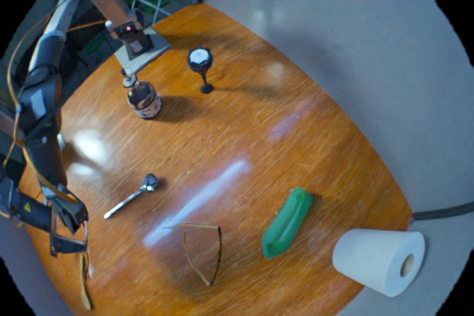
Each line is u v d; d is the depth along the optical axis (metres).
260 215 0.461
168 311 0.403
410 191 0.425
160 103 0.496
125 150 0.494
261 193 0.472
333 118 0.512
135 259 0.434
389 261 0.221
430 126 0.260
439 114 0.217
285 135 0.501
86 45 1.526
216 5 0.587
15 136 0.103
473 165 0.132
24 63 0.650
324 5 0.302
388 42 0.242
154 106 0.471
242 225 0.457
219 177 0.480
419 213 0.407
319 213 0.460
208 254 0.442
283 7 0.397
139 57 0.545
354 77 0.398
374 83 0.354
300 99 0.522
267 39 0.557
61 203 0.193
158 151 0.493
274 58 0.551
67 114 0.524
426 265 0.233
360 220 0.453
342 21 0.302
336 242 0.443
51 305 0.256
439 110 0.213
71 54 1.313
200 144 0.496
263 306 0.410
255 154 0.491
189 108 0.517
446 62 0.126
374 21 0.233
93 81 0.548
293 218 0.378
